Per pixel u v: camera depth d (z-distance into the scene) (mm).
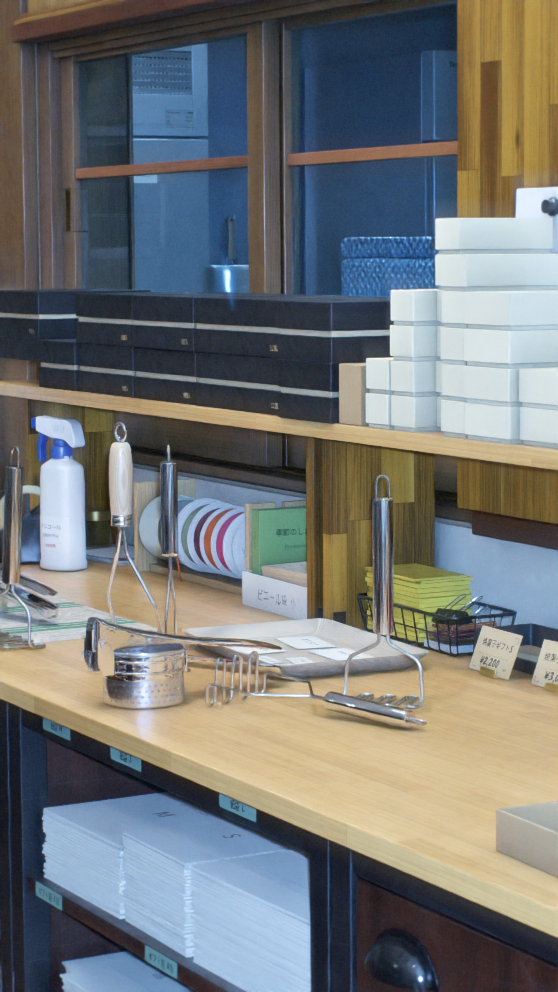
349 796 2126
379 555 2533
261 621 3119
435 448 2664
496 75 2861
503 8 2840
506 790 2144
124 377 3399
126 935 2515
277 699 2582
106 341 3445
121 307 3394
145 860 2503
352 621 3037
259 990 2291
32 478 3865
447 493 3200
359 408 2812
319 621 3008
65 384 3574
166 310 3264
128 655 2527
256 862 2402
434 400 2724
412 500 3064
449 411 2646
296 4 3355
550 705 2537
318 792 2142
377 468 3035
